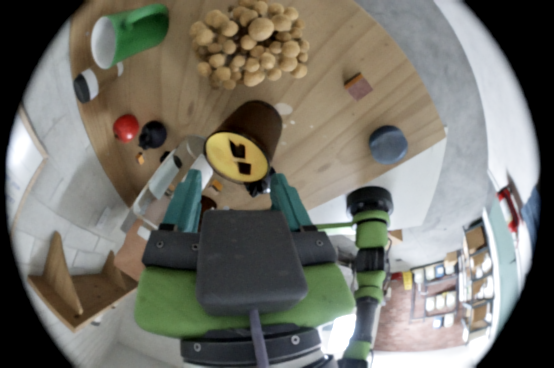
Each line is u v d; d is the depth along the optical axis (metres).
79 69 0.090
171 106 0.244
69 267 0.227
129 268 0.383
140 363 0.663
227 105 0.228
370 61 0.128
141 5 0.073
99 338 0.350
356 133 0.212
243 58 0.113
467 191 0.969
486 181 0.731
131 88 0.212
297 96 0.194
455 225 1.440
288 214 0.112
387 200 0.417
